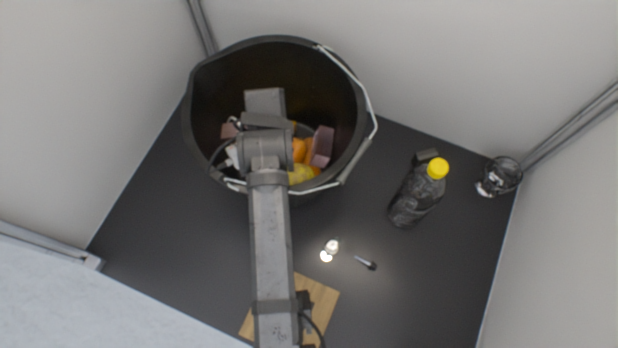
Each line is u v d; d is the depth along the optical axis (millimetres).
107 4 707
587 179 678
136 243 921
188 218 943
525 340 667
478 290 889
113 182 921
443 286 891
